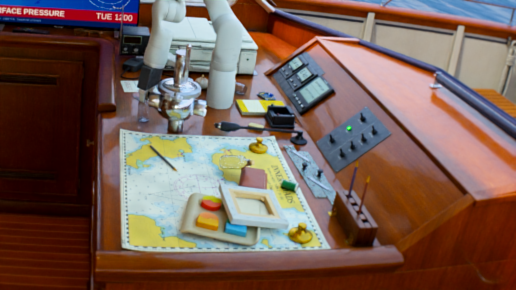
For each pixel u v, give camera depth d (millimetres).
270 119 2060
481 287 1442
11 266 2467
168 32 1894
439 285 1410
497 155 1537
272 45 2923
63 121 2714
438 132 1689
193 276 1261
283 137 1972
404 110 1842
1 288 2322
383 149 1714
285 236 1439
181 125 1928
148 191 1578
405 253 1352
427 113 1822
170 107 1872
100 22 2809
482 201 1330
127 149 1786
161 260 1262
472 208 1340
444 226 1344
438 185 1464
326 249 1354
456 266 1398
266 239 1421
